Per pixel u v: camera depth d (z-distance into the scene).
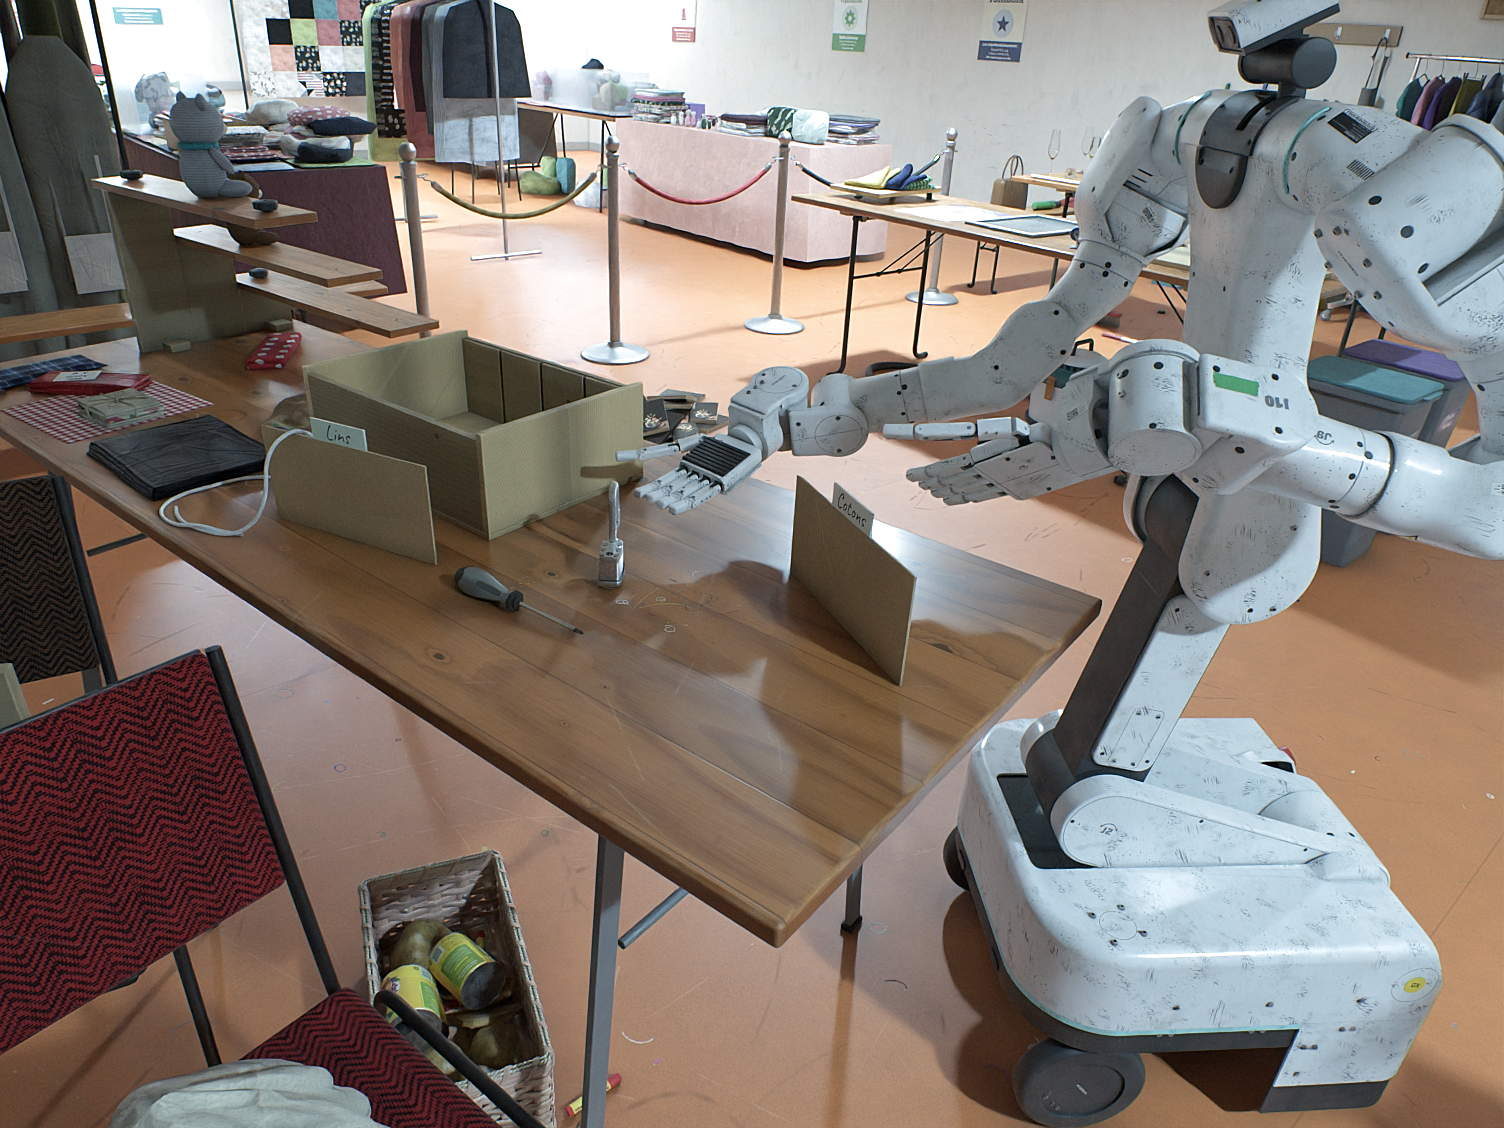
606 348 4.686
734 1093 1.464
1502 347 0.828
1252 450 0.834
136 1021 1.515
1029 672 1.119
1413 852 1.973
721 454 1.334
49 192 3.869
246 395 1.806
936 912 1.792
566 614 1.183
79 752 0.868
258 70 9.733
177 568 2.763
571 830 1.935
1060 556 3.073
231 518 1.366
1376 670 2.571
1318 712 2.393
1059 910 1.310
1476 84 5.402
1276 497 1.114
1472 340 0.829
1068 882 1.355
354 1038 1.007
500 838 1.906
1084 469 0.907
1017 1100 1.400
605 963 1.125
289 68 9.920
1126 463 0.882
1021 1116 1.450
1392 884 1.893
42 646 1.317
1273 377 0.847
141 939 0.926
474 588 1.191
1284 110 0.967
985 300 6.112
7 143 3.721
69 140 3.844
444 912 1.661
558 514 1.422
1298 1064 1.365
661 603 1.215
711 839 0.864
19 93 3.694
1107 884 1.355
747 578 1.281
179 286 2.018
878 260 7.064
